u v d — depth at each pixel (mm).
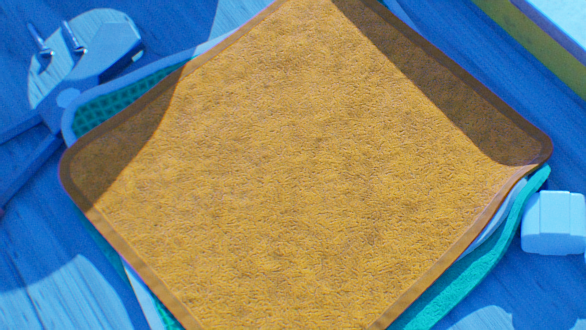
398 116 533
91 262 524
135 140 546
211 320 488
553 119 530
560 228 470
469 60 557
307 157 528
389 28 564
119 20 607
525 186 487
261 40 572
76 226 537
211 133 544
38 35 604
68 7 617
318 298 486
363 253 495
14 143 570
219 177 529
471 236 489
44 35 608
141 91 562
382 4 577
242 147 537
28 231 539
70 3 619
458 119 527
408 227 499
